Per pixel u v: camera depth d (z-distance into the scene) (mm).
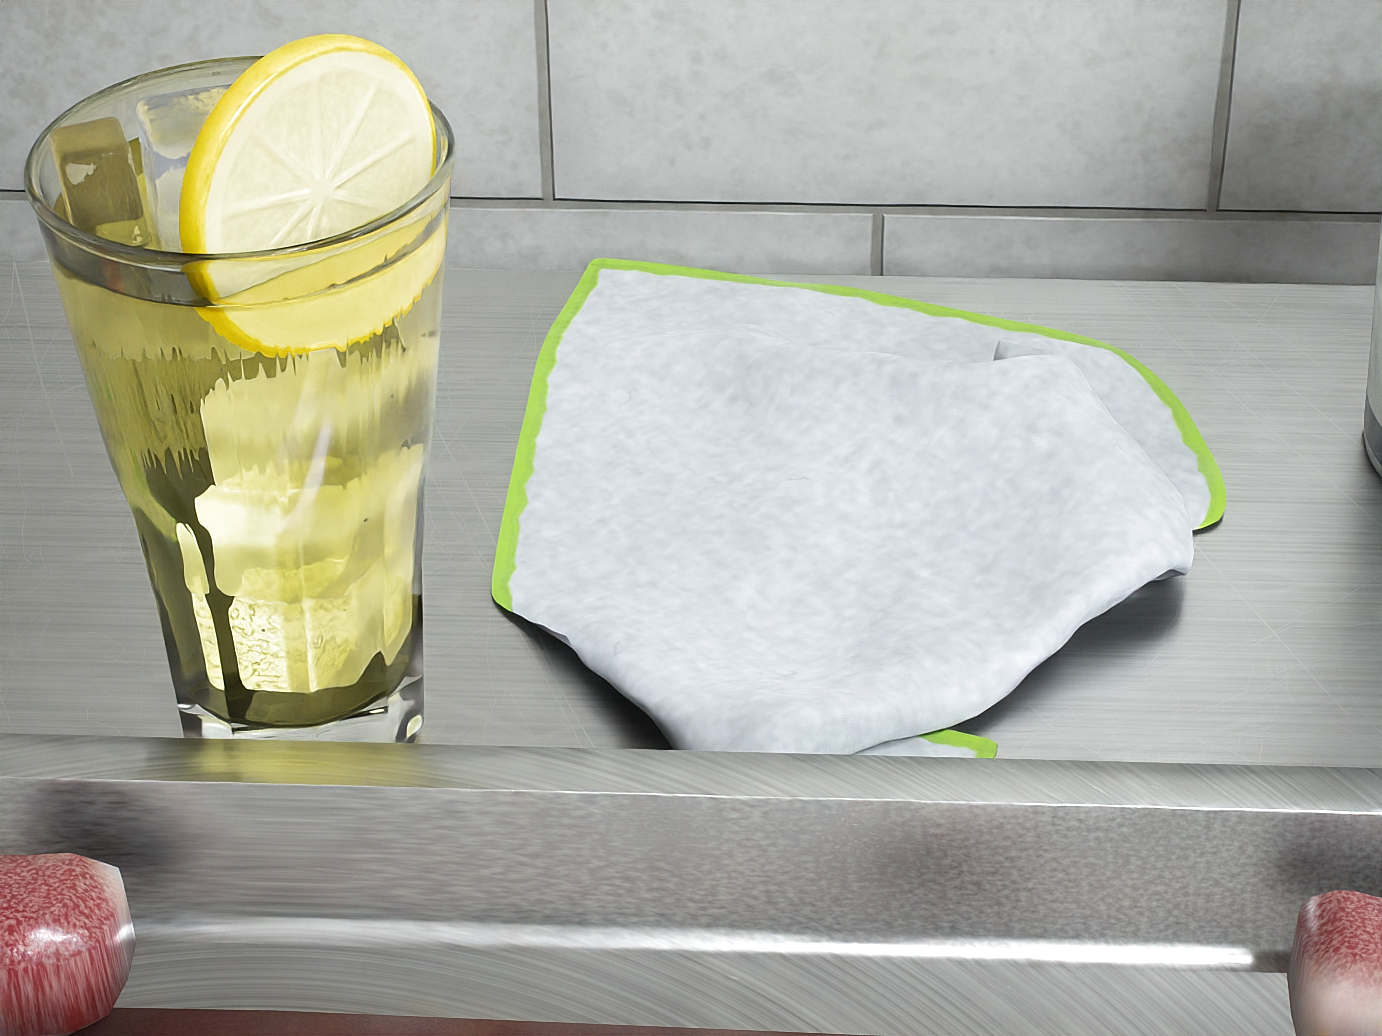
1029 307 810
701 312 806
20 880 556
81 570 715
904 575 700
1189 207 889
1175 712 666
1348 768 588
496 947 600
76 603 704
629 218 901
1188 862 585
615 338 790
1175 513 703
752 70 871
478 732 663
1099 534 691
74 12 871
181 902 603
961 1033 579
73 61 880
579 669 681
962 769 589
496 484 743
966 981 591
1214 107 870
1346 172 880
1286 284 818
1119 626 692
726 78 872
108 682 679
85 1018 557
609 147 888
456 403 773
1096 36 859
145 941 603
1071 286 819
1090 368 772
